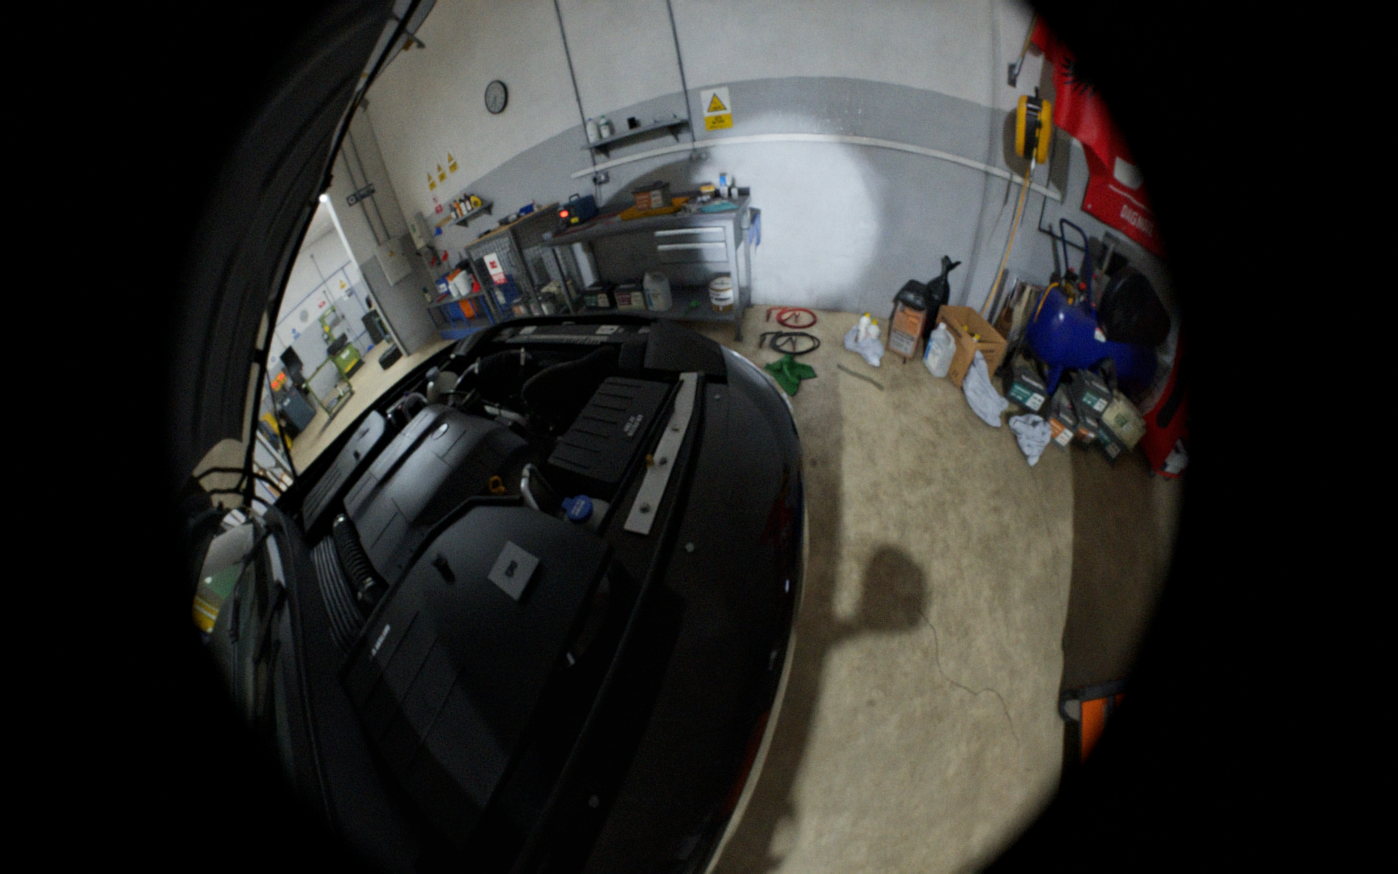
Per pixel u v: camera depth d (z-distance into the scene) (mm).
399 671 251
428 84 1625
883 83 1008
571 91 1660
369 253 2780
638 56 1383
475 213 2781
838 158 1482
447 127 2021
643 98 1613
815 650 862
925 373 1603
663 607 360
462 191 2600
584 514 493
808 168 1614
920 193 1361
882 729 598
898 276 1812
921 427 1359
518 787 189
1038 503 841
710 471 518
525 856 109
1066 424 861
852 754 575
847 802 461
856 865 278
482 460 597
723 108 1526
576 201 2116
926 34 635
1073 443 901
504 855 113
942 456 1214
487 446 619
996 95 611
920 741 510
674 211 1764
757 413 562
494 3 1042
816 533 1159
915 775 433
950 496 1071
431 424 701
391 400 980
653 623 345
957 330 1398
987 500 983
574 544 398
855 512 1172
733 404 575
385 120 1951
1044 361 1132
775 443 513
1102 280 603
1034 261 1101
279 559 324
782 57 1153
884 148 1295
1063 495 782
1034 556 712
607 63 1455
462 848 101
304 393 3670
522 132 1990
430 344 3821
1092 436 762
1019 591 666
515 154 2164
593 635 340
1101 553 479
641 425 653
